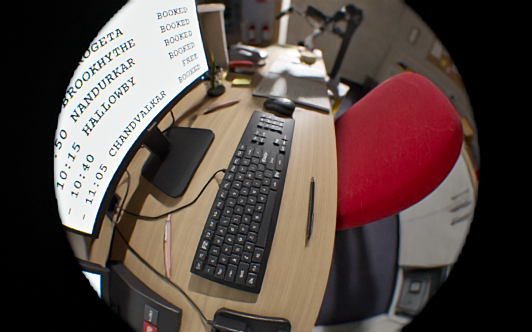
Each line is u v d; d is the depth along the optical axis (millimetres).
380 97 252
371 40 1440
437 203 456
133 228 204
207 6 258
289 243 223
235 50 592
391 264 683
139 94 153
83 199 76
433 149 103
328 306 577
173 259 189
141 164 290
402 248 646
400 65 945
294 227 239
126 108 138
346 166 323
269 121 354
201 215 241
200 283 173
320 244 222
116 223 196
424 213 557
